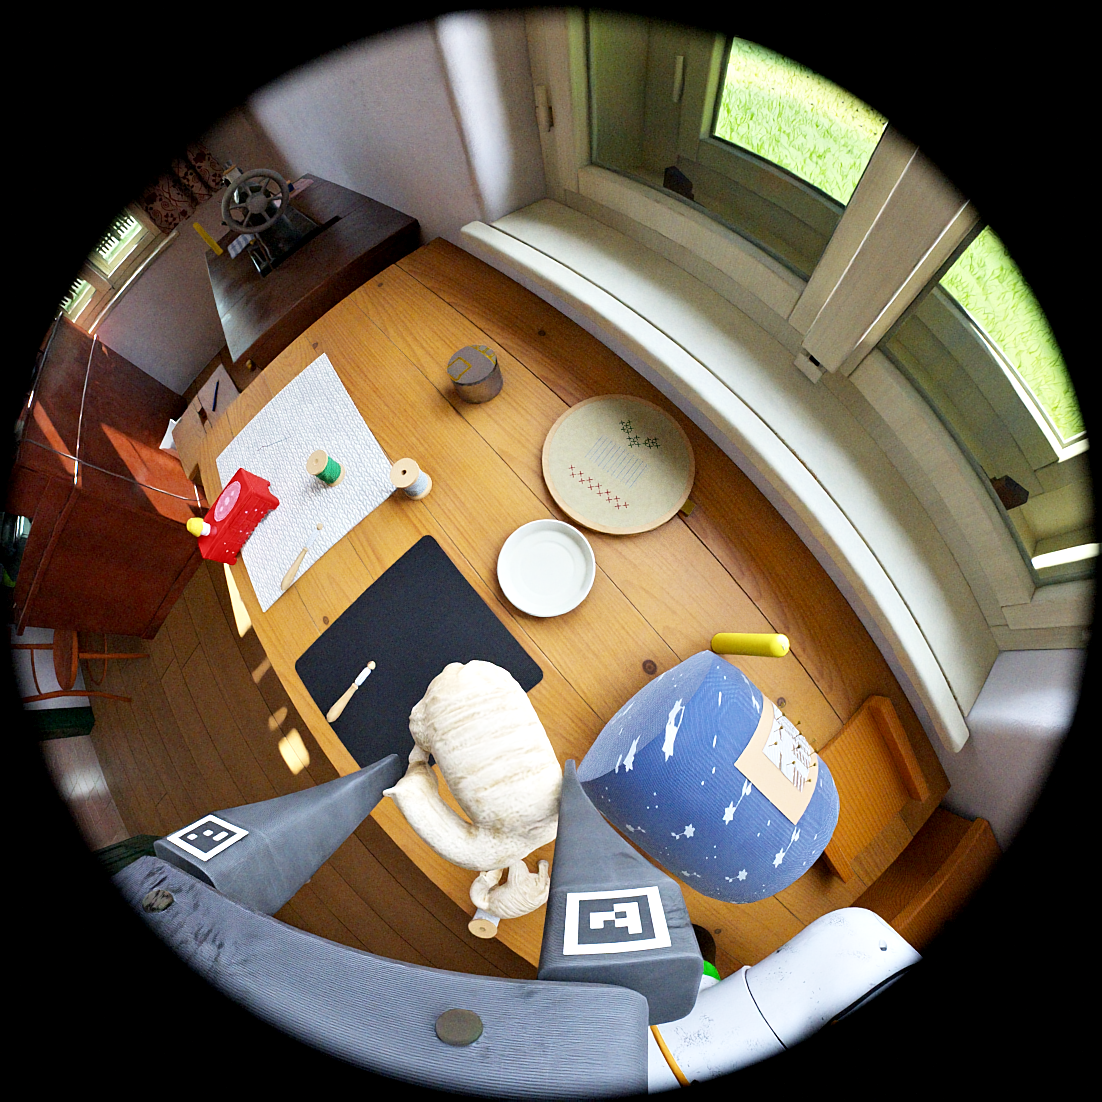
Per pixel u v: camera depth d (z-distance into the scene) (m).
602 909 0.051
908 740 0.314
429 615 0.435
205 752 1.155
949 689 0.267
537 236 0.417
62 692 0.793
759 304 0.341
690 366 0.359
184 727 1.184
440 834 0.118
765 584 0.411
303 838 0.077
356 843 1.054
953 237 0.110
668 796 0.230
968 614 0.278
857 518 0.315
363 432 0.488
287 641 0.446
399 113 0.292
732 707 0.250
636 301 0.380
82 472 0.638
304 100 0.361
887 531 0.309
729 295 0.367
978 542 0.241
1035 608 0.187
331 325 0.548
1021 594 0.202
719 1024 0.145
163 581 1.172
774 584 0.410
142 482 0.948
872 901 0.314
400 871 1.024
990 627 0.268
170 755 1.163
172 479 1.160
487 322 0.510
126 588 0.994
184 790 1.123
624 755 0.254
